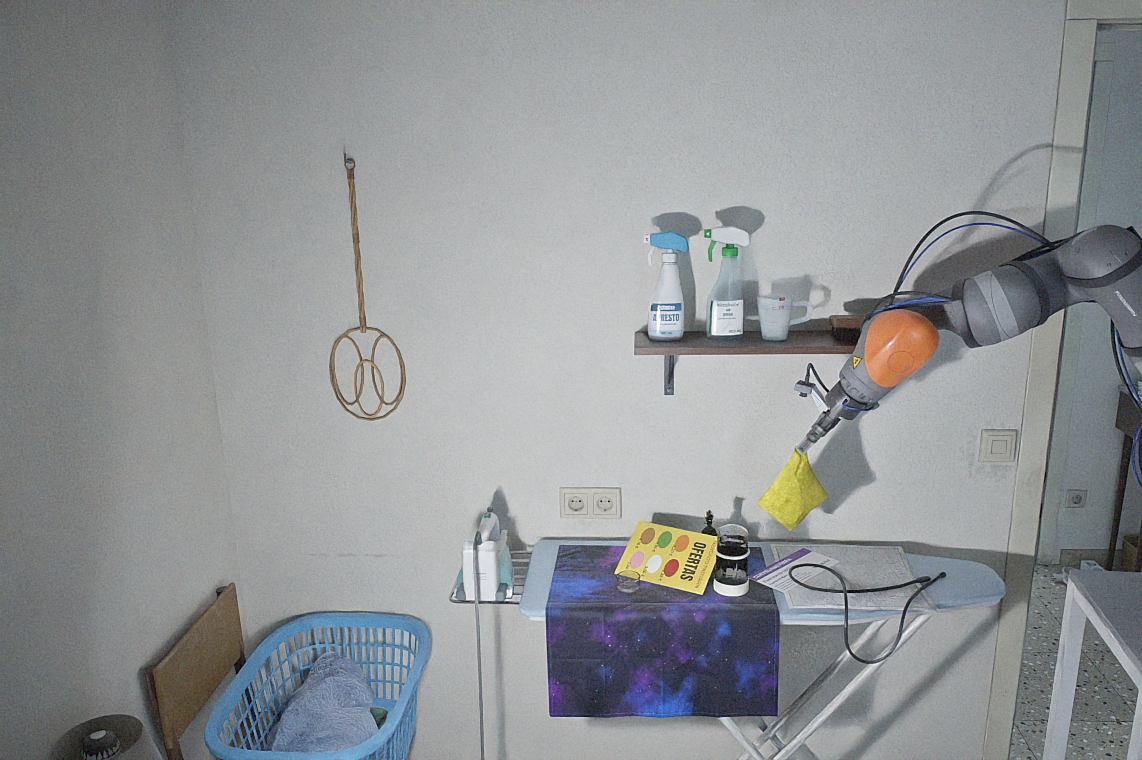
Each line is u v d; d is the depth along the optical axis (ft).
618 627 6.253
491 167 6.804
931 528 7.302
